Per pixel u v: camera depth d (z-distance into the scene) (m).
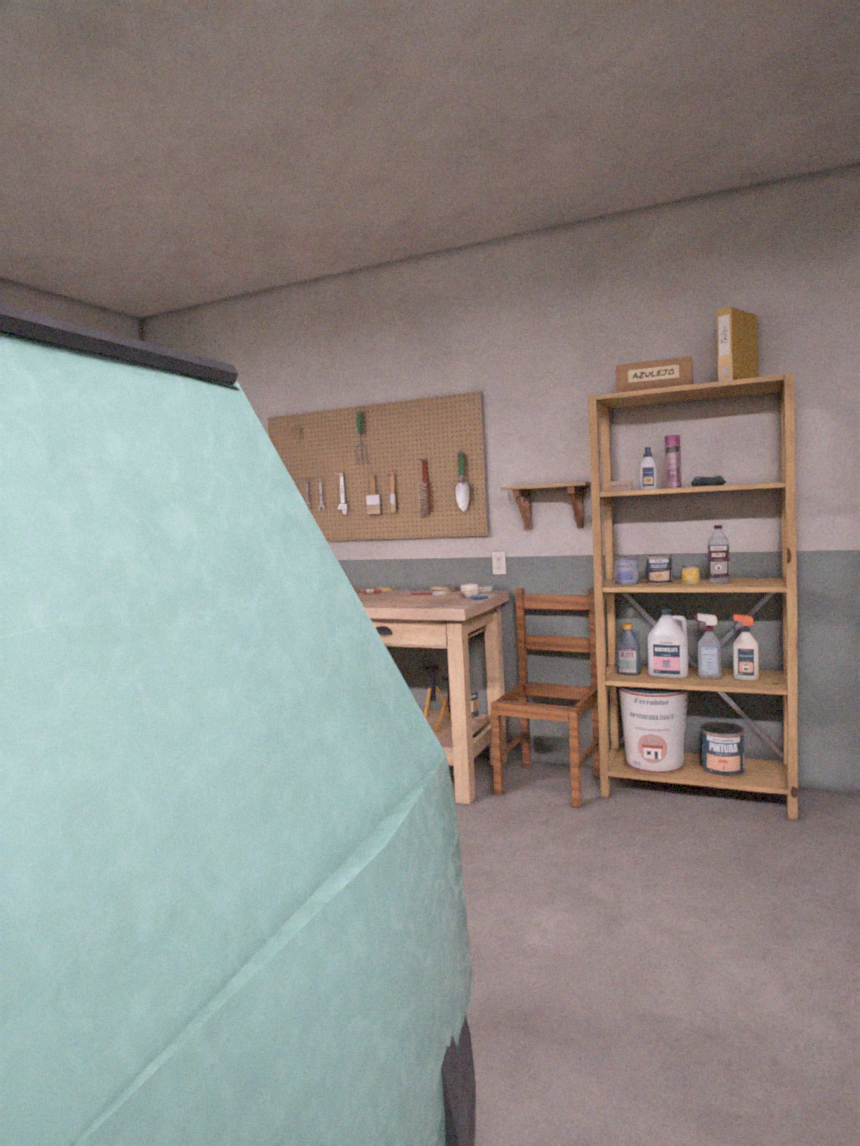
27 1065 0.376
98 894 0.444
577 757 2.927
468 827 2.821
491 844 2.668
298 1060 0.558
